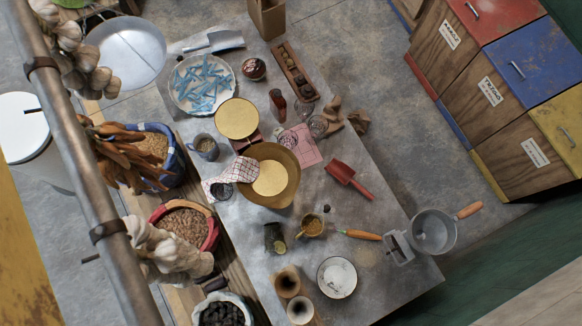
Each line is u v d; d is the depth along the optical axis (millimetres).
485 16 2045
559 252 1351
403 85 2681
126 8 2797
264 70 1701
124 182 839
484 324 1092
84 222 2390
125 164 735
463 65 2209
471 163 2542
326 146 1647
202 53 1751
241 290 2190
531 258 1457
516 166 2198
